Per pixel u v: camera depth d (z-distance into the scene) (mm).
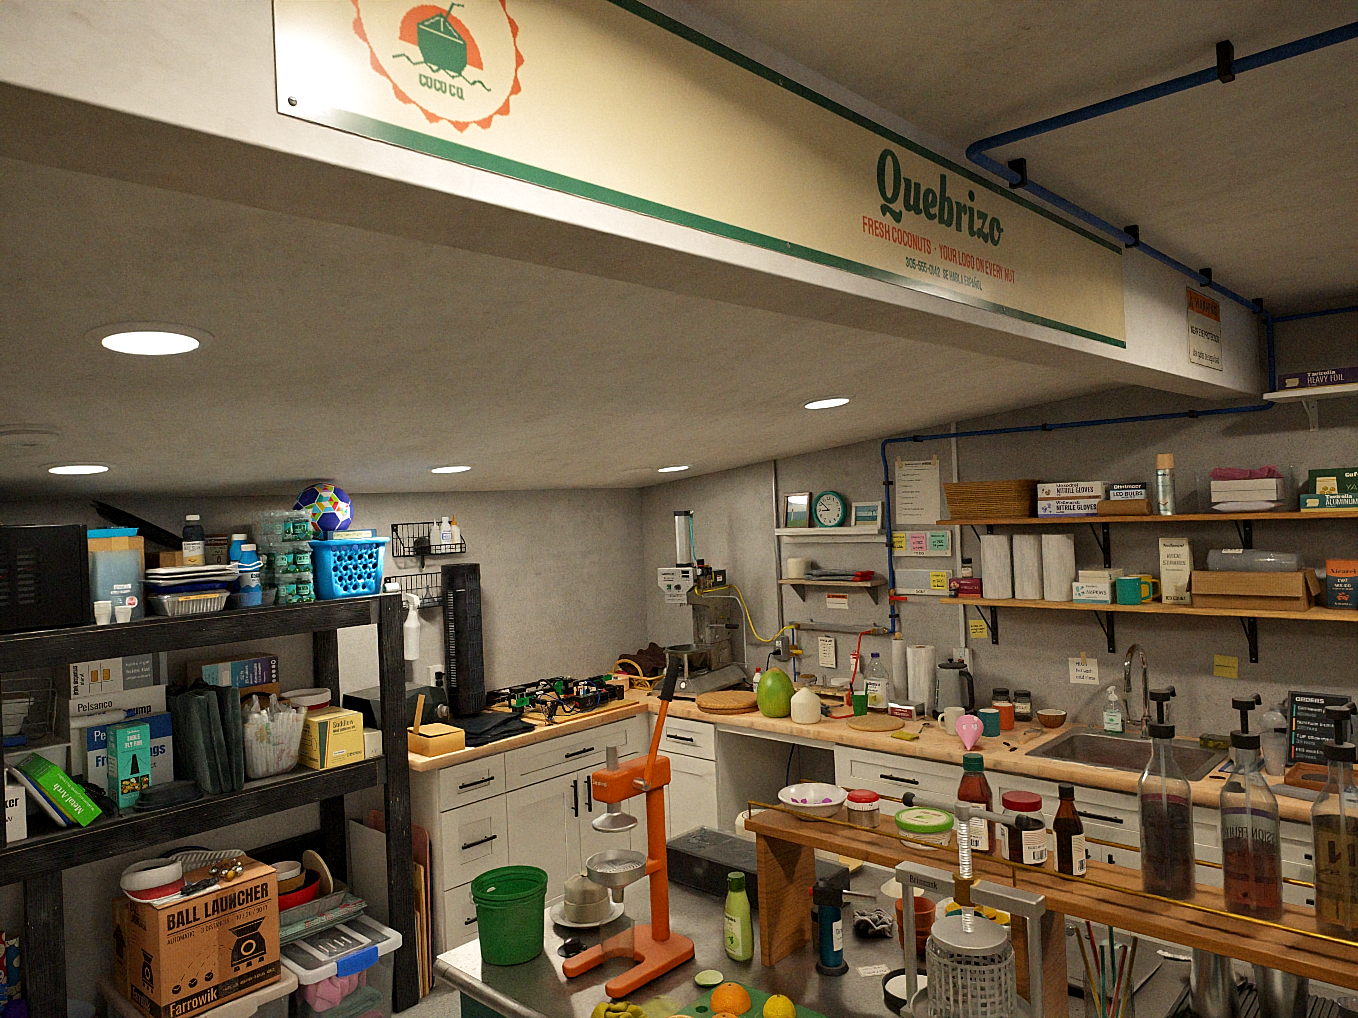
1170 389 2891
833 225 1313
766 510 4721
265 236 1220
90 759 2992
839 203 1326
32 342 1536
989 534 3802
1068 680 3711
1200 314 2693
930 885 1409
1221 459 3325
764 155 1201
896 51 1250
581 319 1777
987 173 1692
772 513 4695
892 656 4110
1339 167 1794
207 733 3045
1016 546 3683
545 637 4789
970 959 1444
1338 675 3105
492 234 986
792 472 4605
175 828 2955
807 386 2760
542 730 3959
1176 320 2527
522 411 2630
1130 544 3541
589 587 5019
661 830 1936
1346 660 3089
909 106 1428
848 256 1338
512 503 4668
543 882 1953
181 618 2990
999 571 3717
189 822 2986
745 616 4830
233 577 3125
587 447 3488
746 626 4827
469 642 4183
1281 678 3216
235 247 1244
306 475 3366
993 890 1347
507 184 903
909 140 1481
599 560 5078
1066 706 3719
